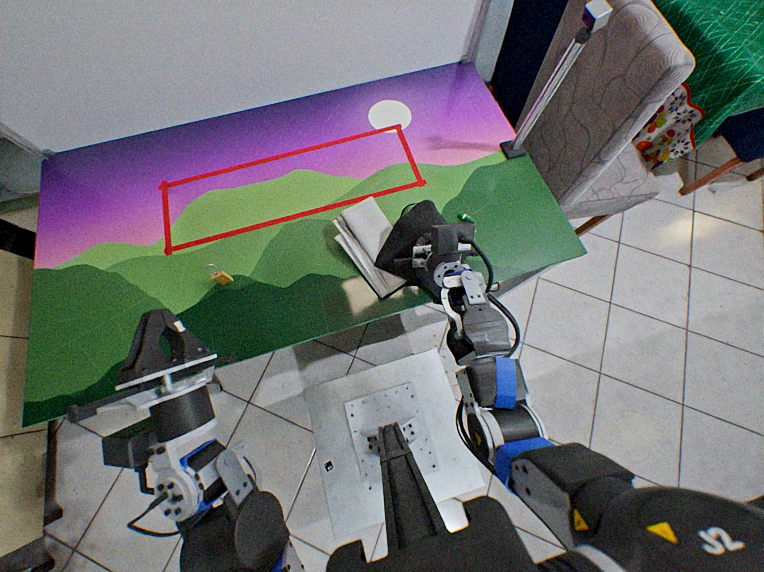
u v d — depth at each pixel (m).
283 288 0.678
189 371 0.319
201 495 0.274
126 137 0.826
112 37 0.622
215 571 0.271
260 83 0.802
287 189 0.767
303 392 1.274
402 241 0.630
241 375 1.297
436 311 1.391
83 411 0.230
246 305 0.665
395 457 0.484
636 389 1.275
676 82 0.585
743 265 1.464
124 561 1.083
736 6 0.908
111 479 1.168
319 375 1.297
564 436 1.215
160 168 0.790
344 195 0.761
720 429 1.222
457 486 0.756
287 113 0.854
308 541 1.101
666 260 1.474
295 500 1.144
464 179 0.776
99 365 0.622
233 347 0.634
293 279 0.685
